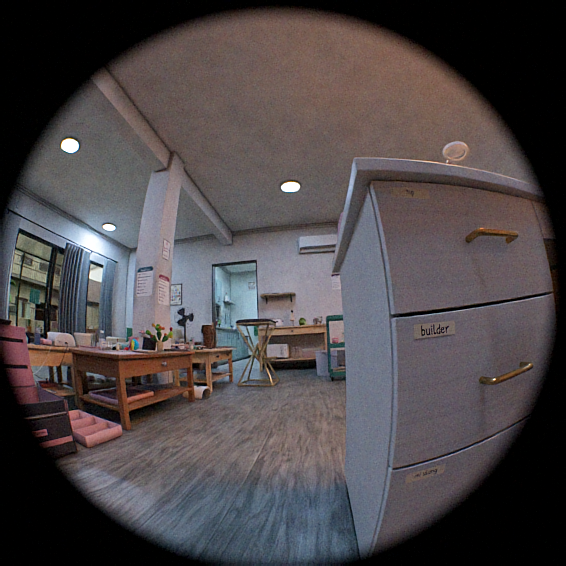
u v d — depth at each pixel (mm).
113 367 1178
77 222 3736
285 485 696
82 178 2636
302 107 2140
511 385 228
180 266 5342
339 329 4660
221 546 347
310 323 4755
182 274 5299
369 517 277
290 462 891
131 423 1233
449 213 289
